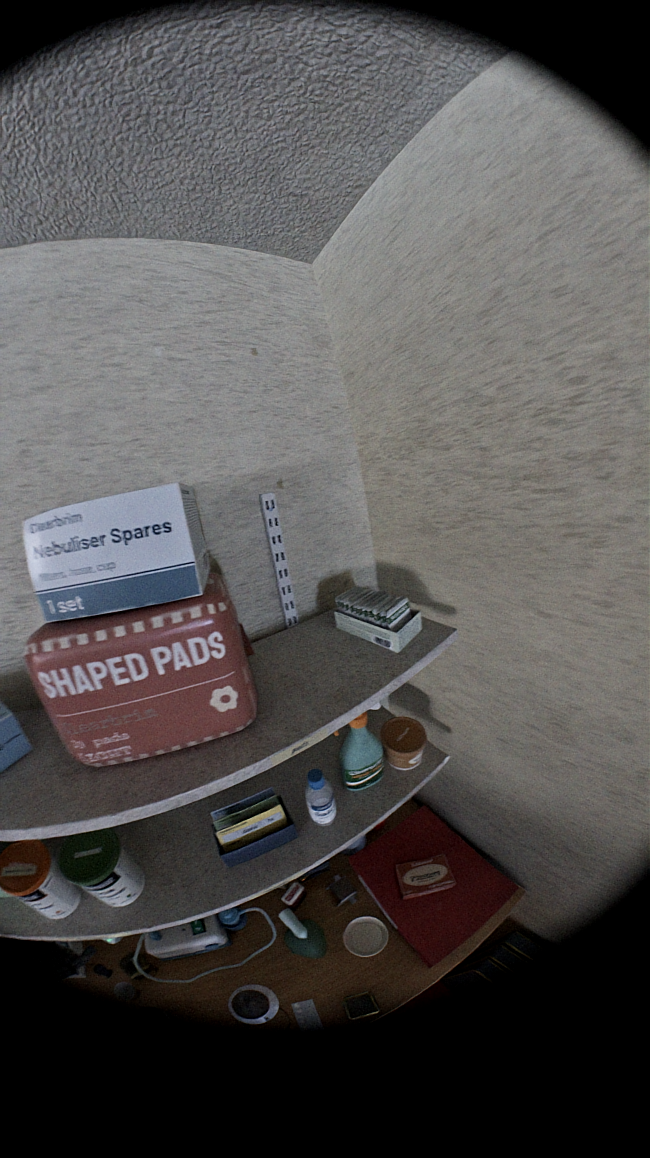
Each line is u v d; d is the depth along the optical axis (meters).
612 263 0.109
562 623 0.241
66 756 0.204
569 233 0.131
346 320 0.486
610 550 0.188
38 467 0.314
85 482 0.343
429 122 0.168
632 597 0.164
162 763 0.207
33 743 0.214
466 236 0.234
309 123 0.195
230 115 0.173
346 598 0.419
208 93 0.134
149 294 0.377
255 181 0.296
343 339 0.509
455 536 0.382
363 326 0.452
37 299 0.297
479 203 0.196
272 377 0.474
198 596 0.241
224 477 0.433
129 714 0.200
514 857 0.225
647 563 0.150
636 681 0.146
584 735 0.192
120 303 0.357
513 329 0.235
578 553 0.222
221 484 0.431
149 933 0.166
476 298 0.261
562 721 0.226
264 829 0.274
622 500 0.172
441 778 0.436
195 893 0.189
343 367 0.532
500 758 0.310
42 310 0.303
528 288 0.200
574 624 0.227
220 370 0.432
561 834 0.166
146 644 0.206
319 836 0.274
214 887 0.201
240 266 0.448
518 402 0.258
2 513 0.291
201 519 0.416
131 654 0.202
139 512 0.220
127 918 0.132
